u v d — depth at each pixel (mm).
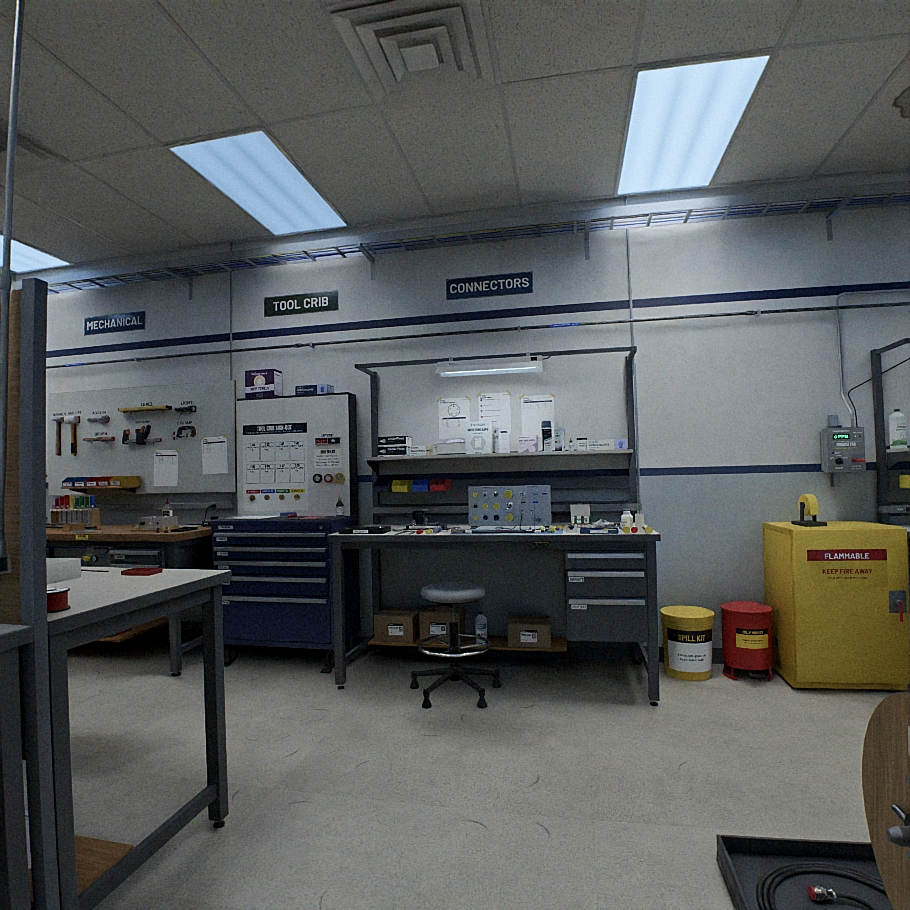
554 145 3092
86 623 1380
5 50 2224
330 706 2992
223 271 4198
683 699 2957
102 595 1573
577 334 3727
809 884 1513
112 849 1557
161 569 1970
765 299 3495
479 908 1532
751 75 2510
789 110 2775
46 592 1272
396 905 1550
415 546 3177
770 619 3181
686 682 3198
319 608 3535
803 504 3161
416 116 2812
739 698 2937
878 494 3314
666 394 3603
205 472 4217
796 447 3437
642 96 2666
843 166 3300
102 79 2441
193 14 2113
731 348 3530
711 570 3520
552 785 2166
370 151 3113
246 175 3301
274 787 2188
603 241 3708
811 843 1628
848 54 2369
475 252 3882
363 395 4020
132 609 1534
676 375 3594
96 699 3100
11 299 1286
